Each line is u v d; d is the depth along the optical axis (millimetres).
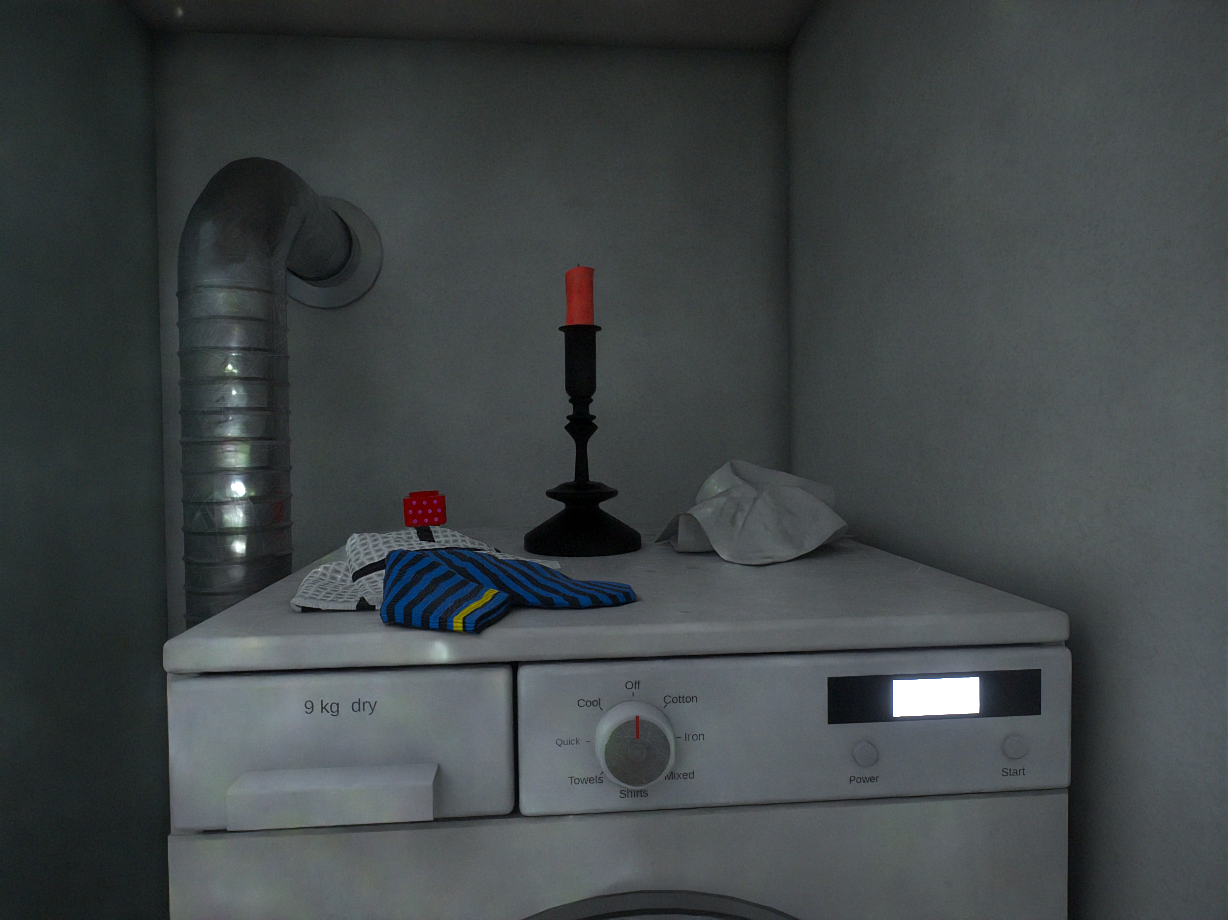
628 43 1115
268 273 749
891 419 814
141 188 1031
